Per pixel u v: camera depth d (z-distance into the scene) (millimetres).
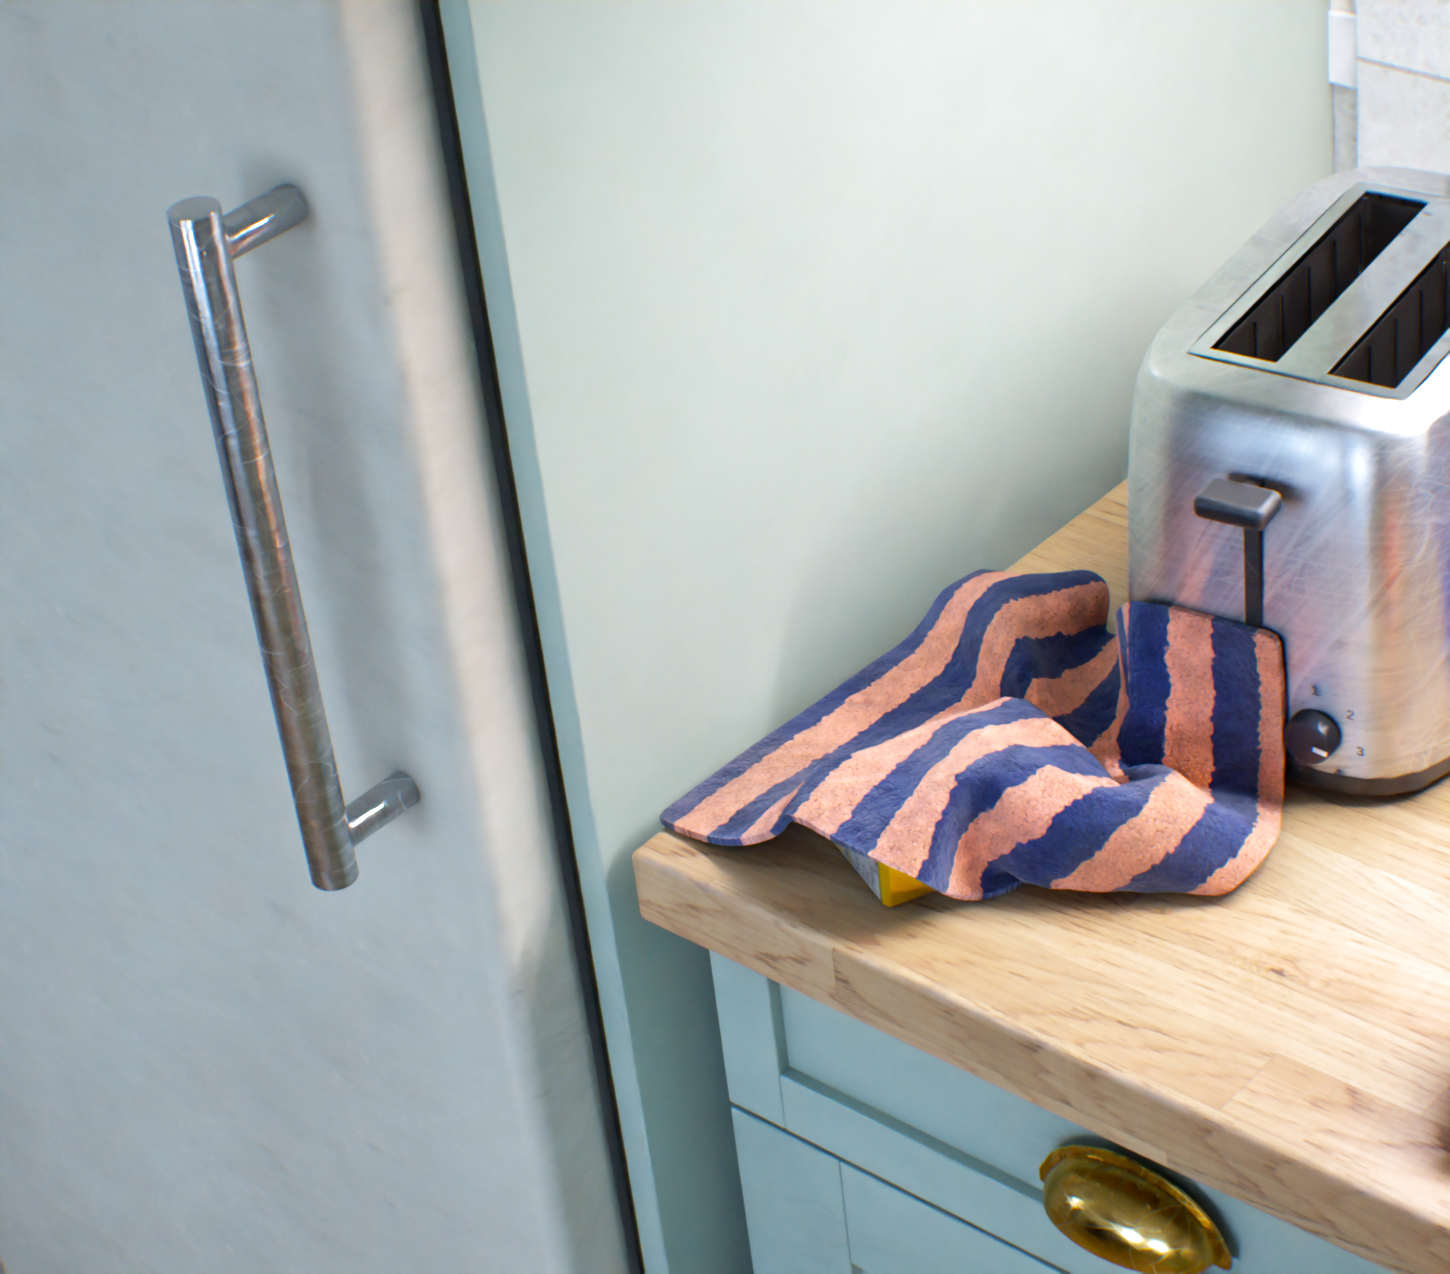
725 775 1540
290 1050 1728
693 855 1499
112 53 1381
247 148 1348
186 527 1532
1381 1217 1278
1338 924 1412
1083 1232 1440
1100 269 1690
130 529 1569
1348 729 1456
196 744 1630
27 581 1667
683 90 1402
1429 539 1404
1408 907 1417
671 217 1422
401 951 1594
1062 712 1544
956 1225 1553
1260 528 1391
